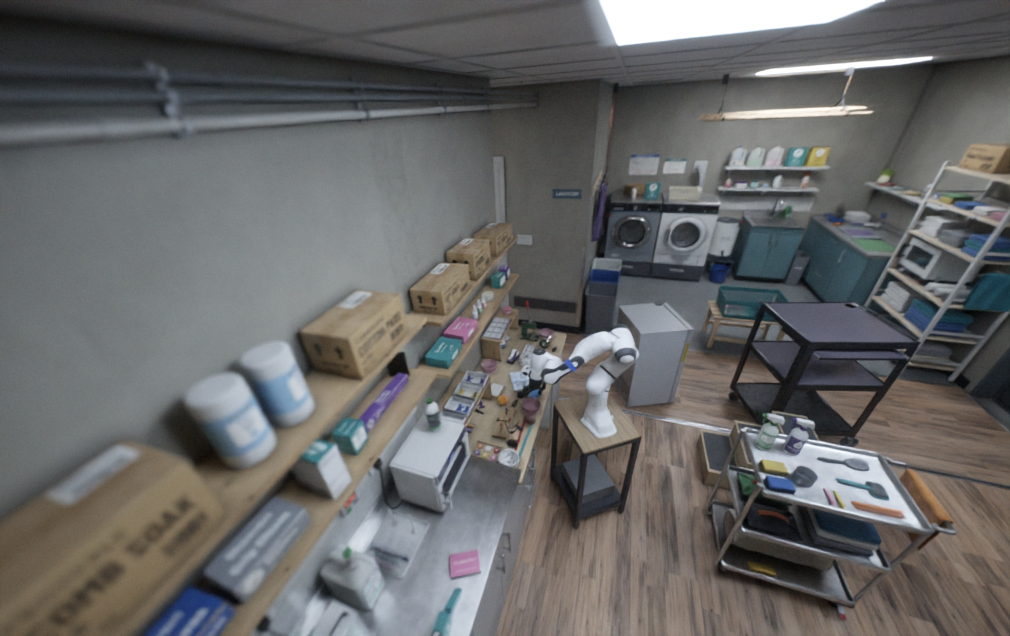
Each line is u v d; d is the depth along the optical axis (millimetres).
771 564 2047
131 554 603
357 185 1284
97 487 628
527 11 731
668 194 5435
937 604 1953
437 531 1572
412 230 1660
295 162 1034
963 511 2365
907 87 4235
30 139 551
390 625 1292
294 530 979
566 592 2095
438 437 1683
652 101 5115
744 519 1920
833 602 1948
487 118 2333
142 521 613
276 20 701
